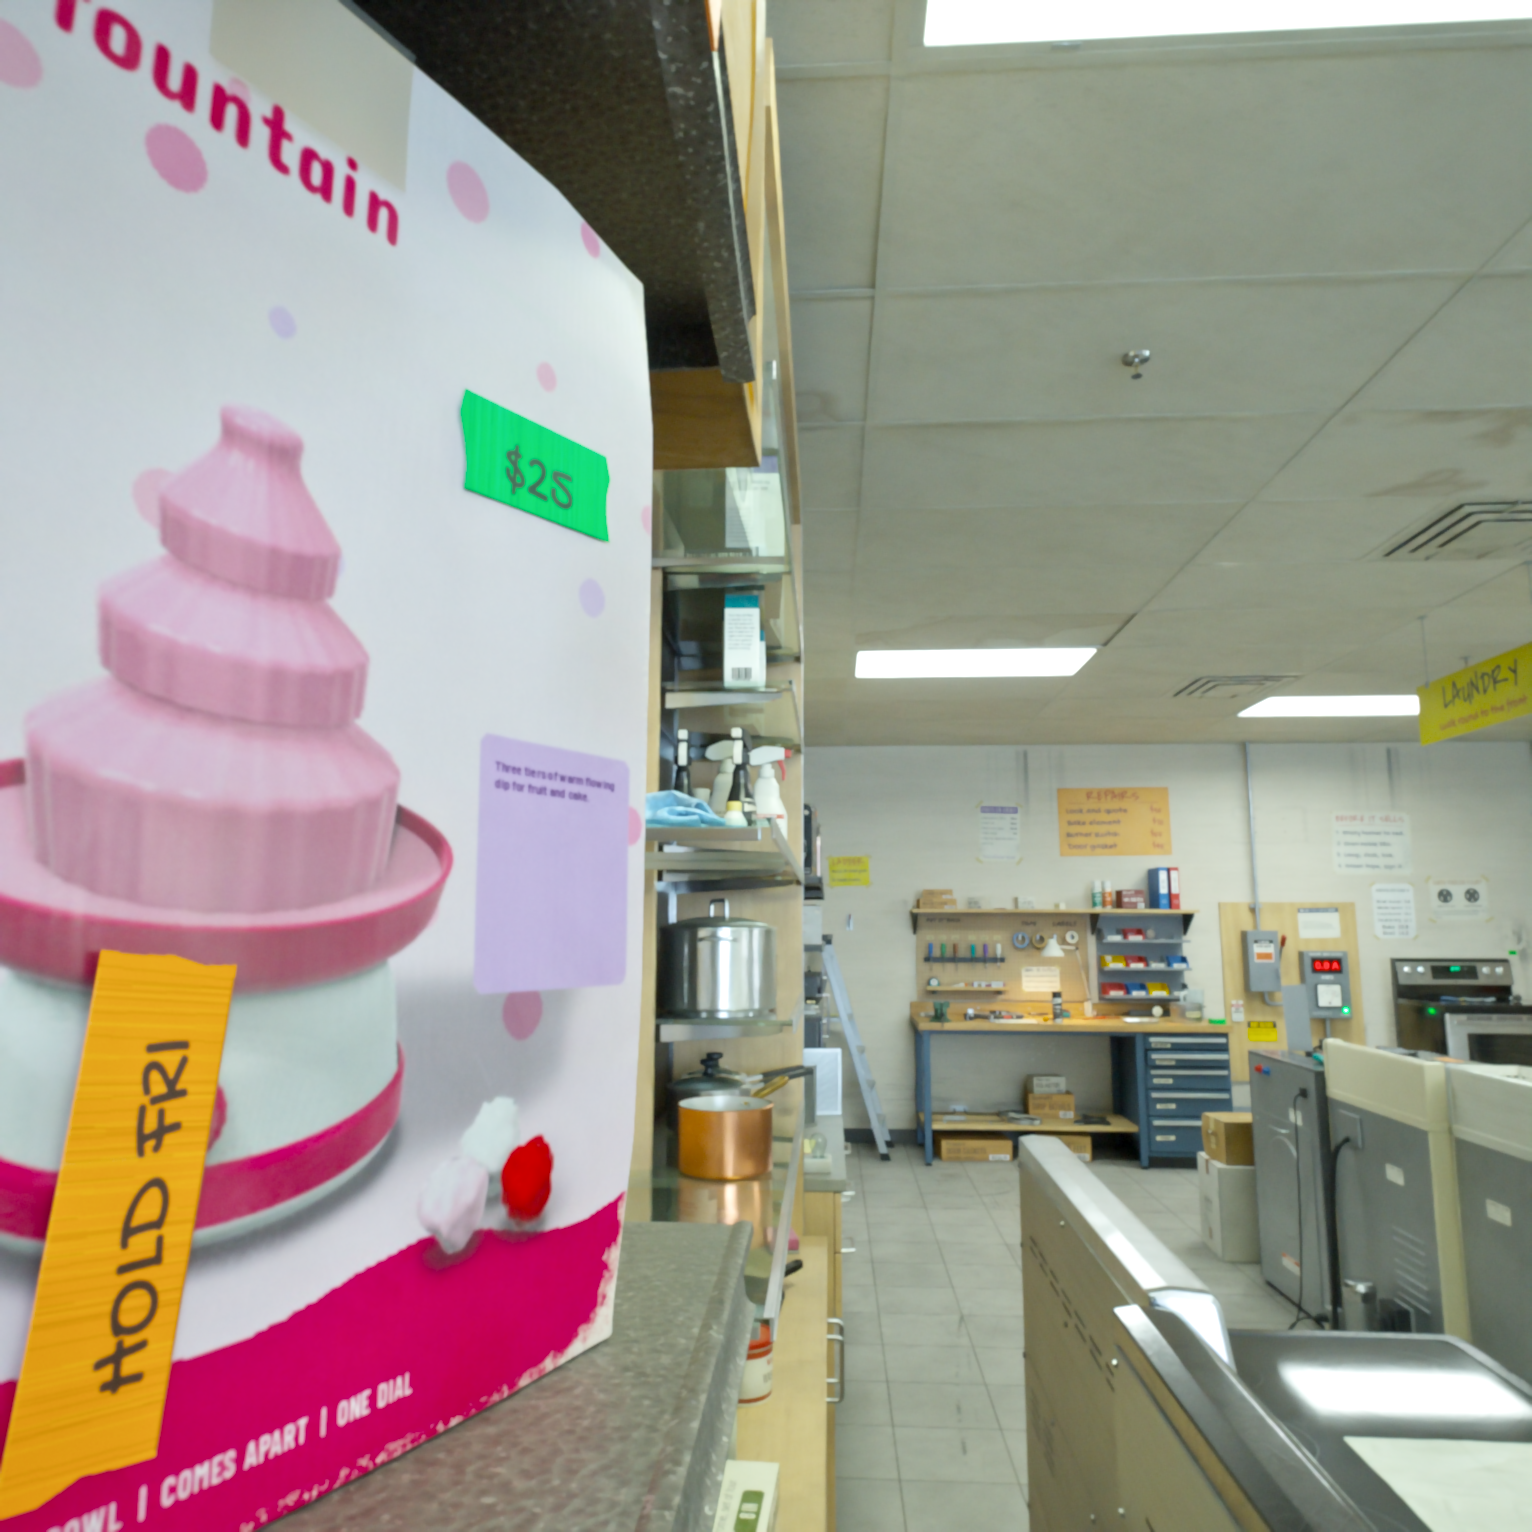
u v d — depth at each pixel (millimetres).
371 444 244
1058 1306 1421
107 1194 180
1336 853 7798
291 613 223
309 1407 210
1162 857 7872
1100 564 4024
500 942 265
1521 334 2450
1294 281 2245
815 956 7926
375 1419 223
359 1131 226
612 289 325
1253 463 3137
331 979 223
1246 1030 7644
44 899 178
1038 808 7980
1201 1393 808
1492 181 1945
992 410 2820
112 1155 181
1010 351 2529
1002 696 6354
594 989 292
